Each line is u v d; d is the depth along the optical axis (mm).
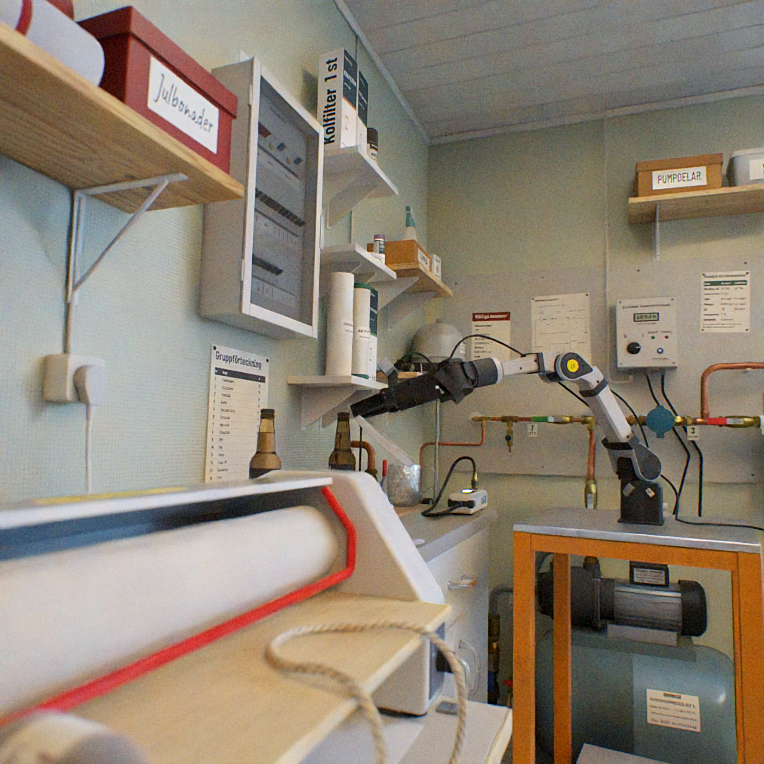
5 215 815
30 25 626
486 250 2465
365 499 813
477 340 2422
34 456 850
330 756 666
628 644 1847
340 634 629
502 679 2279
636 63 2057
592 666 1830
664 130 2267
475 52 2020
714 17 1828
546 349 2323
